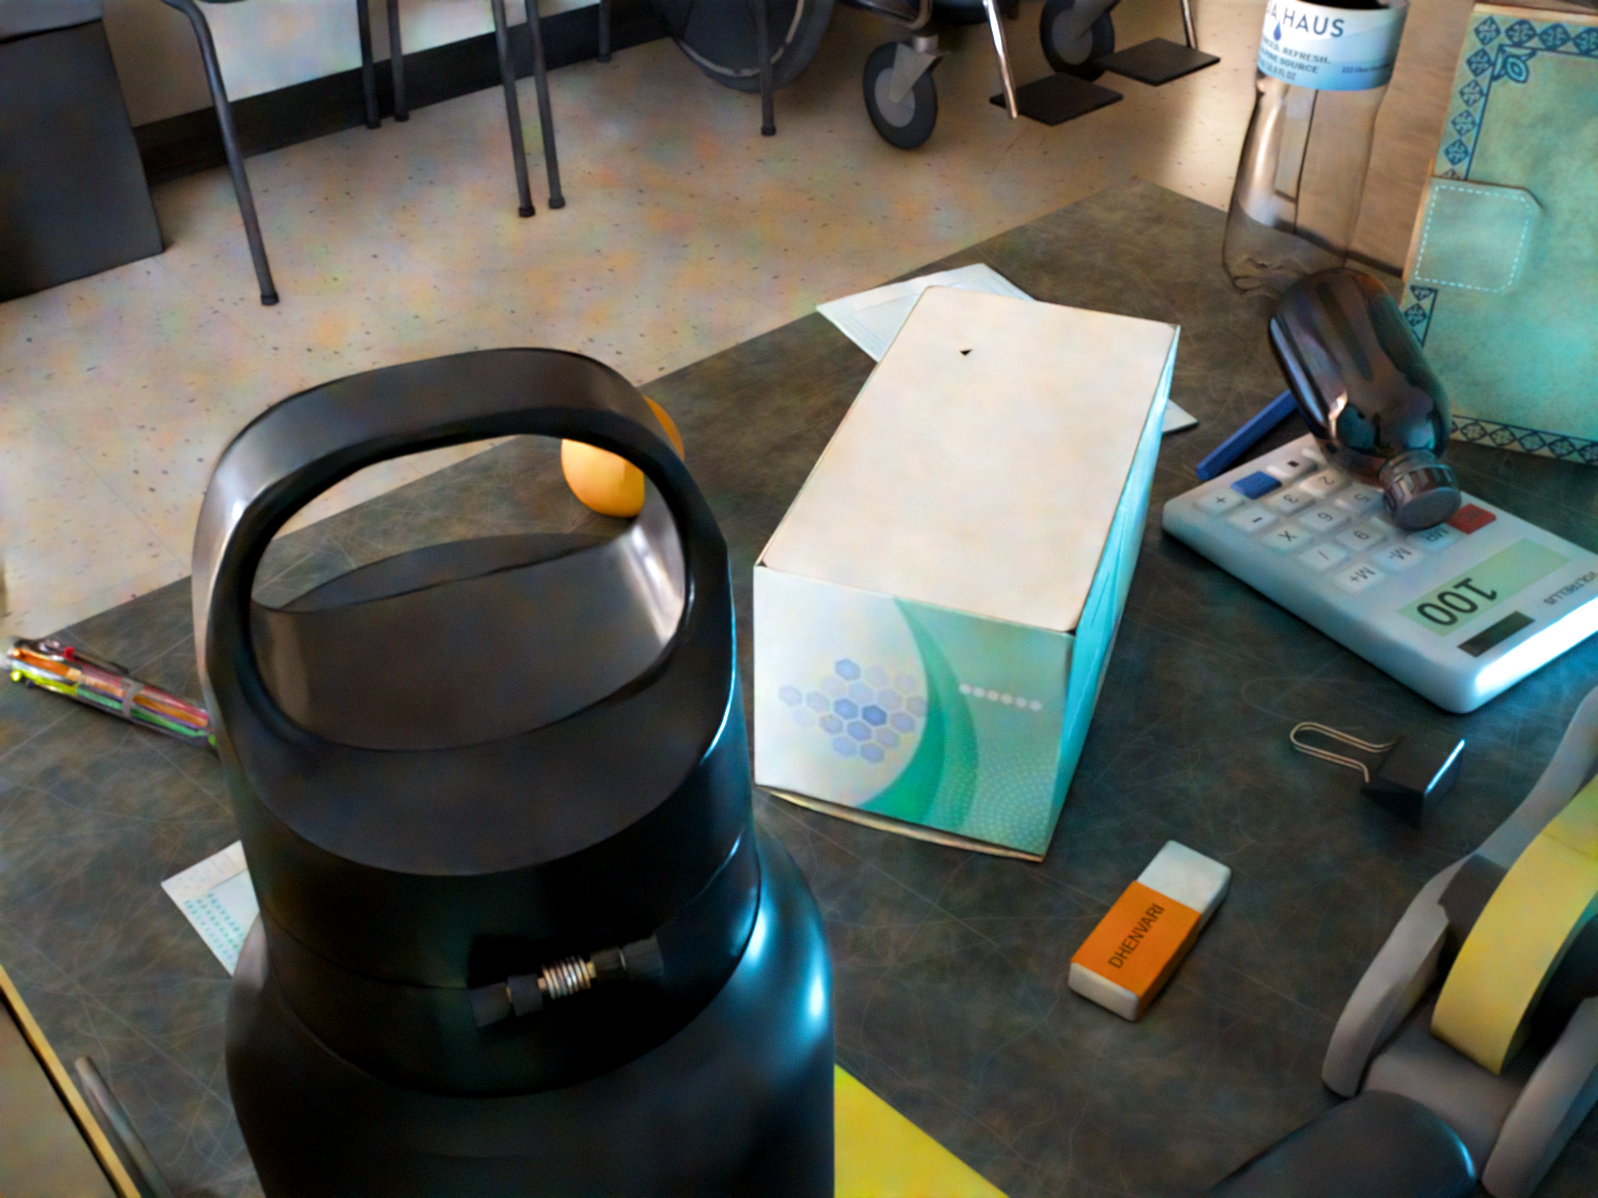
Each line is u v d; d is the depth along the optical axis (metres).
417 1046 0.176
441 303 2.398
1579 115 0.611
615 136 2.892
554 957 0.170
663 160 2.805
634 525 0.189
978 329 0.590
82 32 2.309
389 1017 0.174
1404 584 0.595
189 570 1.883
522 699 0.174
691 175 2.754
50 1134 0.178
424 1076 0.179
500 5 2.435
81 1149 0.176
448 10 2.963
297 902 0.170
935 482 0.513
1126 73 2.732
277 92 2.818
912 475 0.515
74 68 2.324
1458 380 0.688
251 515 0.153
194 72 2.711
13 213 2.361
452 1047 0.175
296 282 2.457
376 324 2.349
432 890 0.161
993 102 2.642
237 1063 0.197
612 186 2.722
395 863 0.161
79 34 2.308
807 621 0.483
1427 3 0.807
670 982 0.182
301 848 0.163
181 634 0.608
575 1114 0.182
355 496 2.000
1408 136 0.844
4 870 0.515
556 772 0.169
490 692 0.176
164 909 0.501
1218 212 0.888
